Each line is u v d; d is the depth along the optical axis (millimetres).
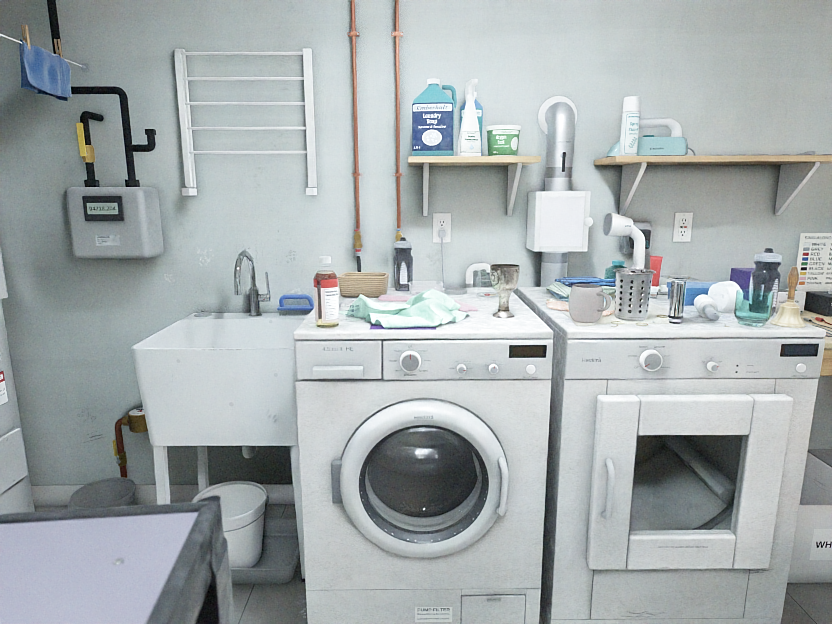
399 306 1634
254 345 2190
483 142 2156
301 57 2088
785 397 1474
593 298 1518
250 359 1762
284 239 2229
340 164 2170
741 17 2069
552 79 2110
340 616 1646
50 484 2444
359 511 1521
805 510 1892
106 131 2139
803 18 2071
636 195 2201
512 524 1585
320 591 1628
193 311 2287
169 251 2236
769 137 2158
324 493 1561
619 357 1480
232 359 1761
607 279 1846
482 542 1596
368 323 1558
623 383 1499
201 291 2270
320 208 2204
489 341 1469
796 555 1928
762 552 1561
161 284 2263
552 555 1630
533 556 1606
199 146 2153
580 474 1554
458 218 2215
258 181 2181
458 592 1632
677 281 1509
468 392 1502
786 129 2153
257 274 2257
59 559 441
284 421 1819
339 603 1637
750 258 2256
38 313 2285
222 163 2166
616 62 2099
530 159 1938
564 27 2072
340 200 2198
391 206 2204
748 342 1473
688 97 2126
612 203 2207
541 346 1472
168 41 2074
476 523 1534
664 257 2253
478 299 1906
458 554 1604
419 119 1975
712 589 1633
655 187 2195
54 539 466
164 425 1820
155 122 2133
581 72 2105
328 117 2133
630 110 1930
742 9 2063
